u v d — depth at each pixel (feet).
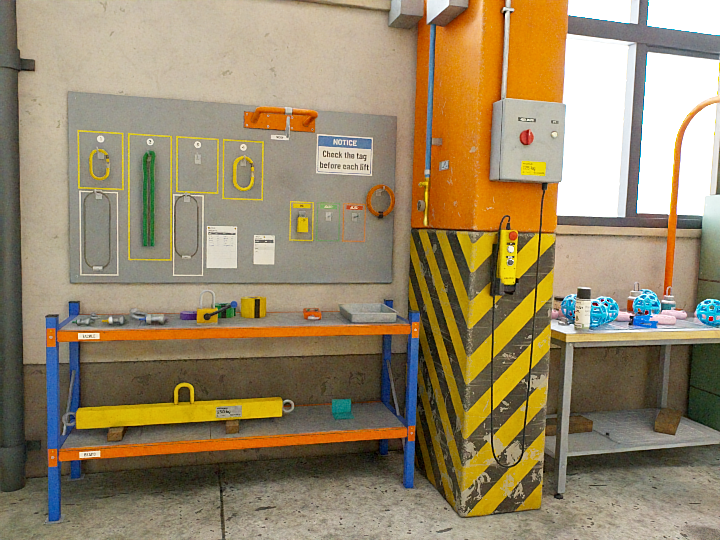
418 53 10.076
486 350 8.173
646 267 11.769
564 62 8.098
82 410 8.354
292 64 9.675
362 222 10.145
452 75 8.673
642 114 11.479
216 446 8.401
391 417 9.617
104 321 8.171
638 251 11.689
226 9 9.342
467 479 8.271
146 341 9.468
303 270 9.956
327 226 9.996
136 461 9.589
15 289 8.567
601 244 11.459
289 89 9.697
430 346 9.446
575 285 11.391
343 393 10.386
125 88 9.069
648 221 11.633
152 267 9.338
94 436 8.425
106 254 9.149
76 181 8.953
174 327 8.229
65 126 8.903
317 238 9.970
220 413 8.845
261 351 9.953
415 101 10.205
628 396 11.926
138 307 9.392
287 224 9.821
